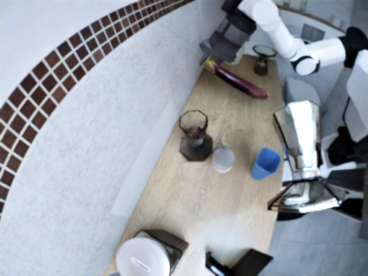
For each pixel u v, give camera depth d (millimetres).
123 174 347
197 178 447
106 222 309
